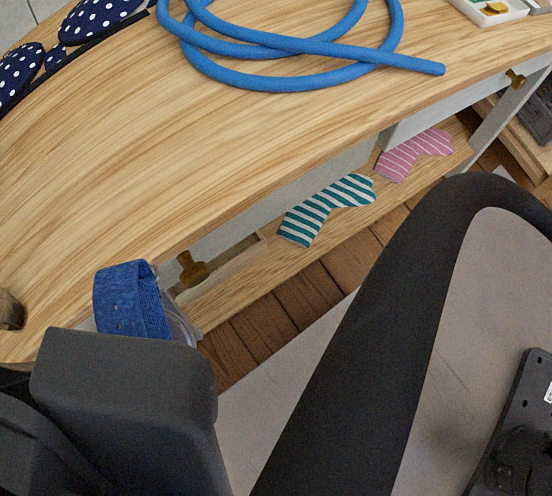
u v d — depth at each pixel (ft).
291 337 3.290
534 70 1.830
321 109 1.014
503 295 1.019
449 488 0.858
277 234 2.810
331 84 1.013
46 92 0.974
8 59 0.912
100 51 1.032
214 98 0.998
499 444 0.849
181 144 0.951
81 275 0.835
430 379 0.940
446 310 0.993
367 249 3.559
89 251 0.853
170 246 0.884
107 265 0.849
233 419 0.873
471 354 0.966
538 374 0.931
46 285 0.816
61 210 0.873
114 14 1.025
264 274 2.748
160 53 1.037
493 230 1.070
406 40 1.131
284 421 0.883
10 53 0.968
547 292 1.035
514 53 1.194
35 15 1.013
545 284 1.042
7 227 0.841
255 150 0.962
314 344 0.941
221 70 0.974
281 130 0.985
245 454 0.850
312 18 1.122
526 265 1.052
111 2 1.010
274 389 0.903
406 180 3.049
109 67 1.012
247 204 0.968
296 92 1.023
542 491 0.513
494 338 0.983
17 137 0.920
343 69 1.007
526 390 0.917
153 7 1.106
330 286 3.438
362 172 3.030
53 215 0.867
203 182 0.927
